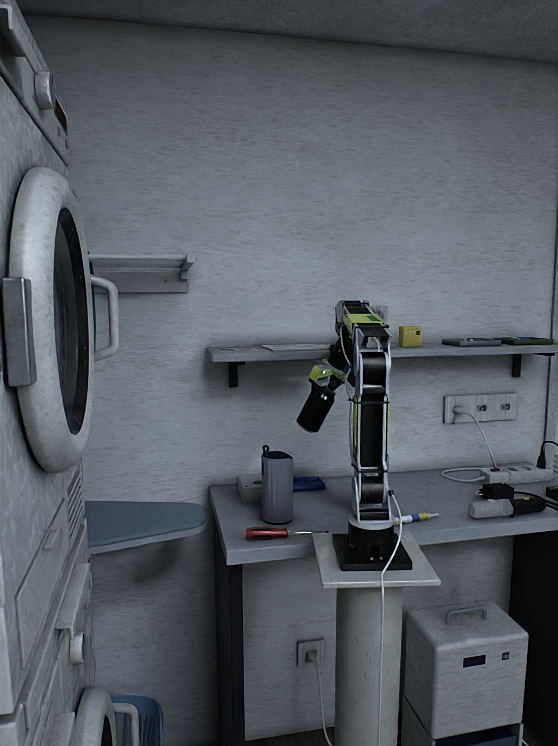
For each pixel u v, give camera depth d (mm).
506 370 1814
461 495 1559
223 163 1542
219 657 1629
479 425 1672
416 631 1623
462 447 1818
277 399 1665
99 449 1576
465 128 1674
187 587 1686
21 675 634
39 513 747
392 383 1736
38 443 682
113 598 1642
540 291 1802
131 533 1318
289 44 1535
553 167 1753
